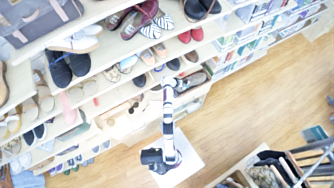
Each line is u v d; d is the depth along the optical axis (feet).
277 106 7.935
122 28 2.839
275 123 7.649
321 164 4.718
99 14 2.032
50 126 3.948
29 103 3.109
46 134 3.878
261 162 4.337
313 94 8.042
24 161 4.408
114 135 5.391
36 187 5.636
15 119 3.028
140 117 5.344
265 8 4.258
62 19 1.890
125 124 5.261
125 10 2.767
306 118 7.623
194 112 8.049
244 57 6.500
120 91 4.189
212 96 8.282
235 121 7.800
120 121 5.286
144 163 2.591
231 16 4.605
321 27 8.065
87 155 6.551
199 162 4.759
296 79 8.393
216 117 7.915
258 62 8.839
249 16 4.249
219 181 5.924
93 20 2.058
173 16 3.158
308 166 5.364
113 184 7.060
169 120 3.215
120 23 2.894
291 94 8.112
